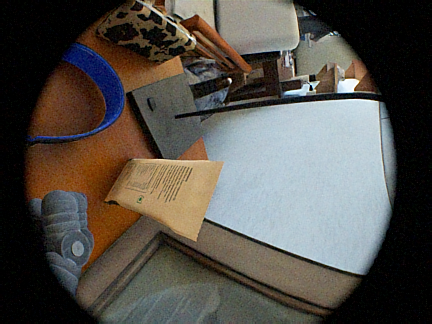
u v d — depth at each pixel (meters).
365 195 0.309
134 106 0.250
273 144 0.631
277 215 0.338
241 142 0.732
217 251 0.218
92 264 0.208
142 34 0.202
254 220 0.344
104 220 0.231
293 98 0.194
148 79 0.276
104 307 0.168
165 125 0.295
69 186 0.191
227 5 0.861
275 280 0.179
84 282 0.188
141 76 0.264
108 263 0.212
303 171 0.440
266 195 0.399
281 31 0.803
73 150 0.192
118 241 0.240
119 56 0.228
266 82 1.319
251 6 0.822
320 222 0.294
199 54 0.958
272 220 0.331
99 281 0.191
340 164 0.420
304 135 0.631
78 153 0.198
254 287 0.177
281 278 0.180
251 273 0.189
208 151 0.741
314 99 0.181
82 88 0.192
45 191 0.167
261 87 2.424
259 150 0.618
